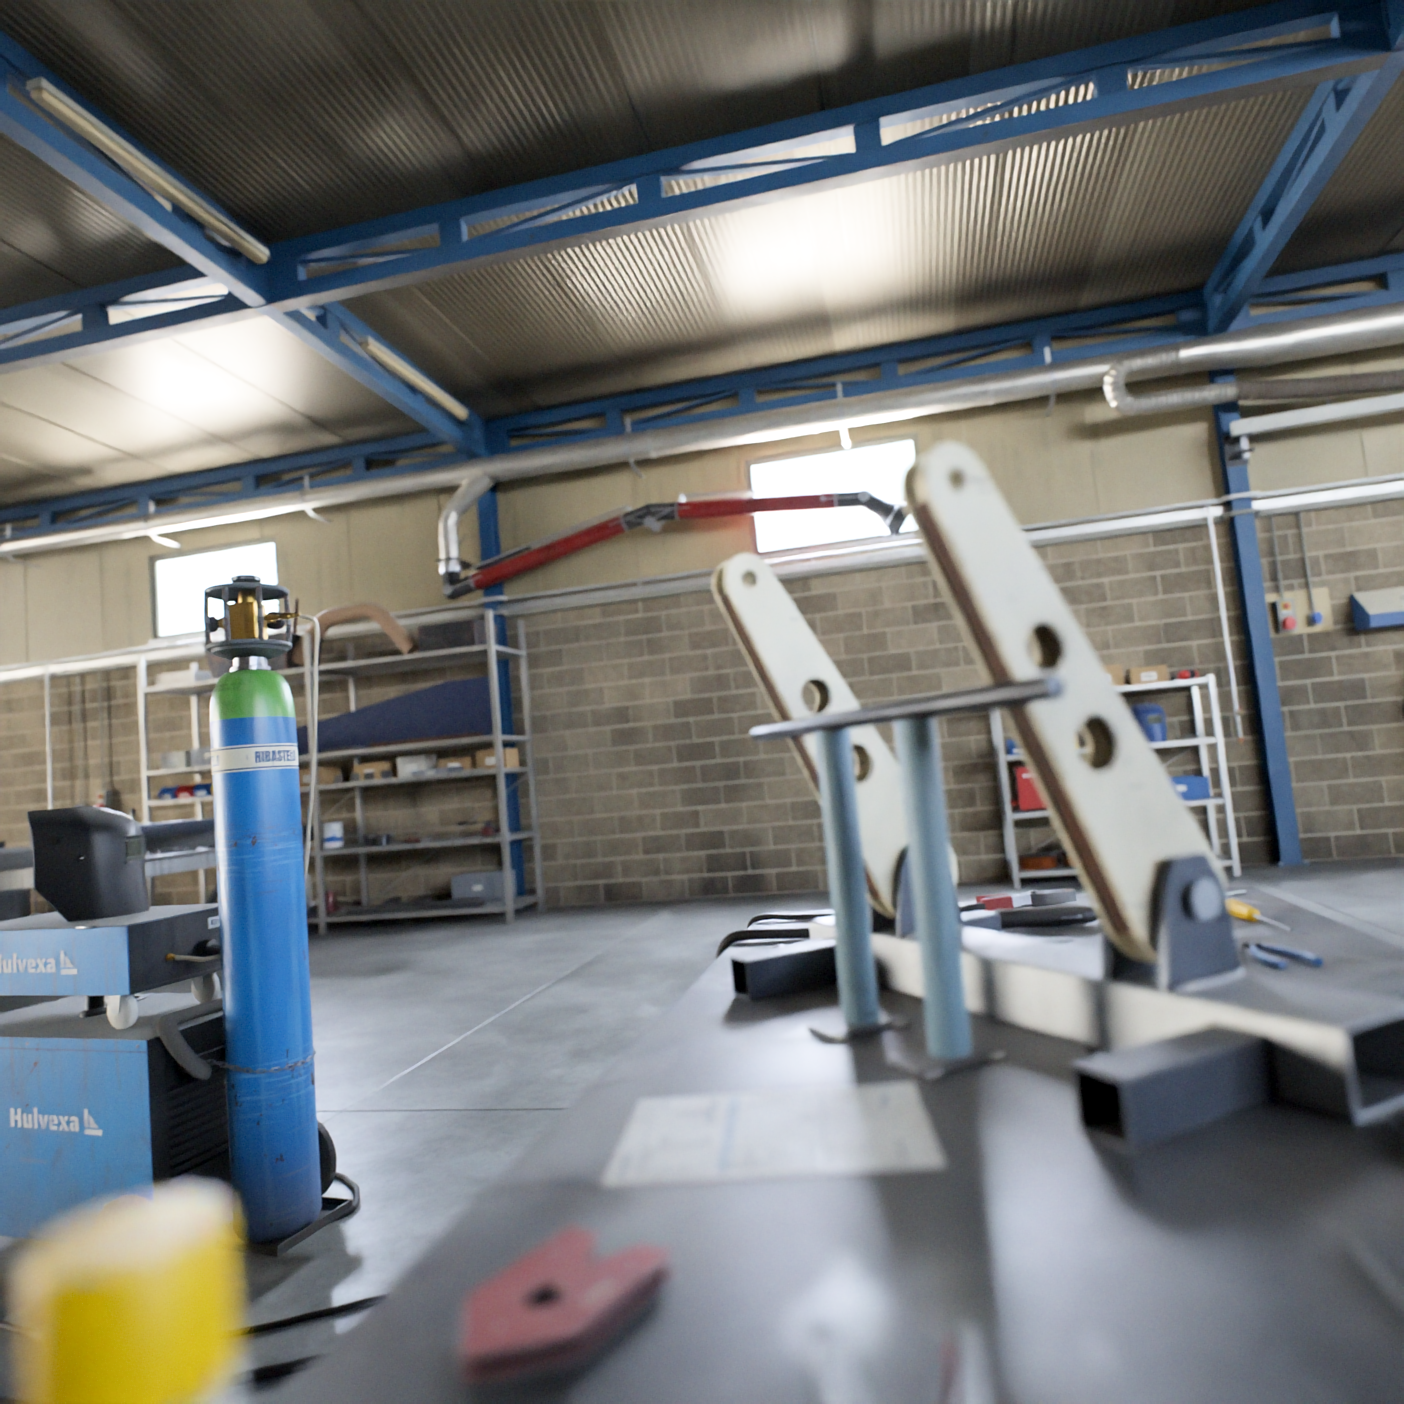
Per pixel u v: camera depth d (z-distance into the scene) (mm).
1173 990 978
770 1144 877
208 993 2633
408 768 8576
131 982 2360
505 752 8370
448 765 8527
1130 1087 801
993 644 978
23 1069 2412
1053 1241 664
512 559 8551
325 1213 2420
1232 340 7121
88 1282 314
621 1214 765
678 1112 981
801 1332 584
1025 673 971
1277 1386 499
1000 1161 799
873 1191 765
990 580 966
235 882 2349
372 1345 612
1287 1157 760
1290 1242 636
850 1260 663
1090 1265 630
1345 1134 792
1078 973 1093
